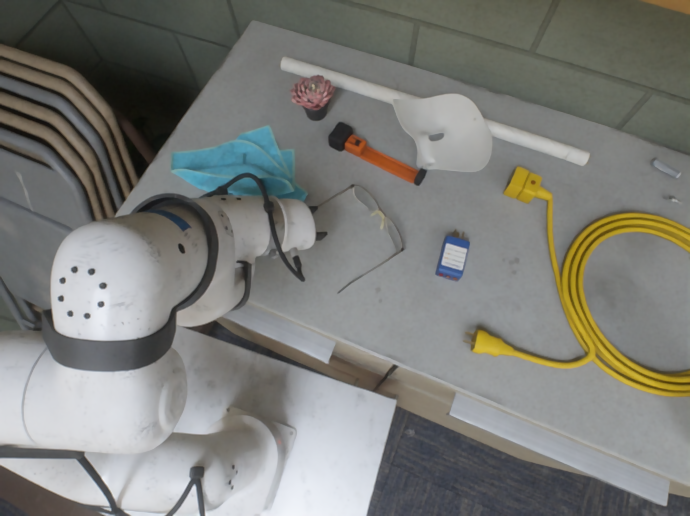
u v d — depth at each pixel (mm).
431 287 636
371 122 756
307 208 556
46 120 684
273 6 816
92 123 707
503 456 1365
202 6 892
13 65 693
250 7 841
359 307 627
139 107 1445
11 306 1171
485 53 720
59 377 256
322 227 679
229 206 465
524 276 640
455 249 628
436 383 611
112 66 1269
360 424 678
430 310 623
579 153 692
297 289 640
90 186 734
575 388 576
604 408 565
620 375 573
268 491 578
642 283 631
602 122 745
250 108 775
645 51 604
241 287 456
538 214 679
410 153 729
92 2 1027
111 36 1128
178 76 1174
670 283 630
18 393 257
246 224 473
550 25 630
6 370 262
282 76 803
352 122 757
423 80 791
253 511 569
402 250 627
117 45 1156
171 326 288
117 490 401
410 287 637
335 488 643
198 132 757
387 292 635
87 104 694
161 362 277
